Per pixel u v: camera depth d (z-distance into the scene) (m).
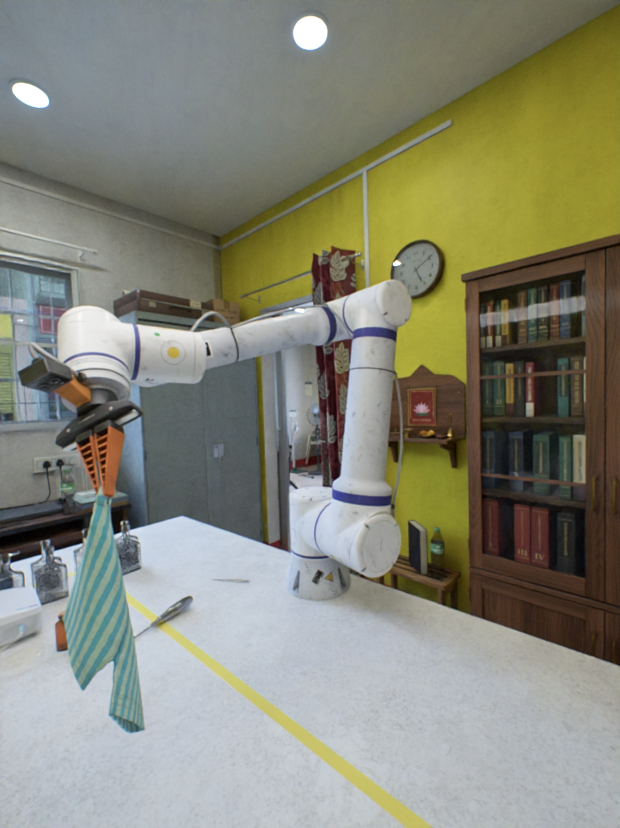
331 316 1.028
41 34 1.441
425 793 0.530
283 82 1.695
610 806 0.506
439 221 1.912
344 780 0.552
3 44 1.476
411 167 1.999
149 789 0.549
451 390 1.904
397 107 1.863
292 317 0.987
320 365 2.250
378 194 2.146
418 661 0.796
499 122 1.697
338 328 1.048
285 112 1.871
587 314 1.240
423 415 2.011
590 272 1.228
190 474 2.509
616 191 1.434
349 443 0.961
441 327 1.936
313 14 1.389
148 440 2.303
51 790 0.552
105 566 0.470
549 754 0.581
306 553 1.073
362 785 0.544
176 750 0.609
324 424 2.264
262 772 0.568
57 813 0.520
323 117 1.912
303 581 1.069
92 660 0.448
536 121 1.599
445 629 0.902
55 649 0.876
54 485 2.371
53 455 2.366
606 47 1.430
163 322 2.392
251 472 2.878
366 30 1.468
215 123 1.928
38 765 0.591
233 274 3.137
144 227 2.769
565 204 1.546
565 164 1.538
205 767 0.579
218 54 1.548
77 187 2.445
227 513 2.722
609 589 1.241
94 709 0.698
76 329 0.595
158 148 2.101
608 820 0.489
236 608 1.025
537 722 0.639
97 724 0.664
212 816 0.510
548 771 0.555
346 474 0.959
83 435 0.534
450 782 0.544
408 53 1.572
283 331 0.955
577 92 1.498
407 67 1.639
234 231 3.095
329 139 2.075
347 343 2.201
